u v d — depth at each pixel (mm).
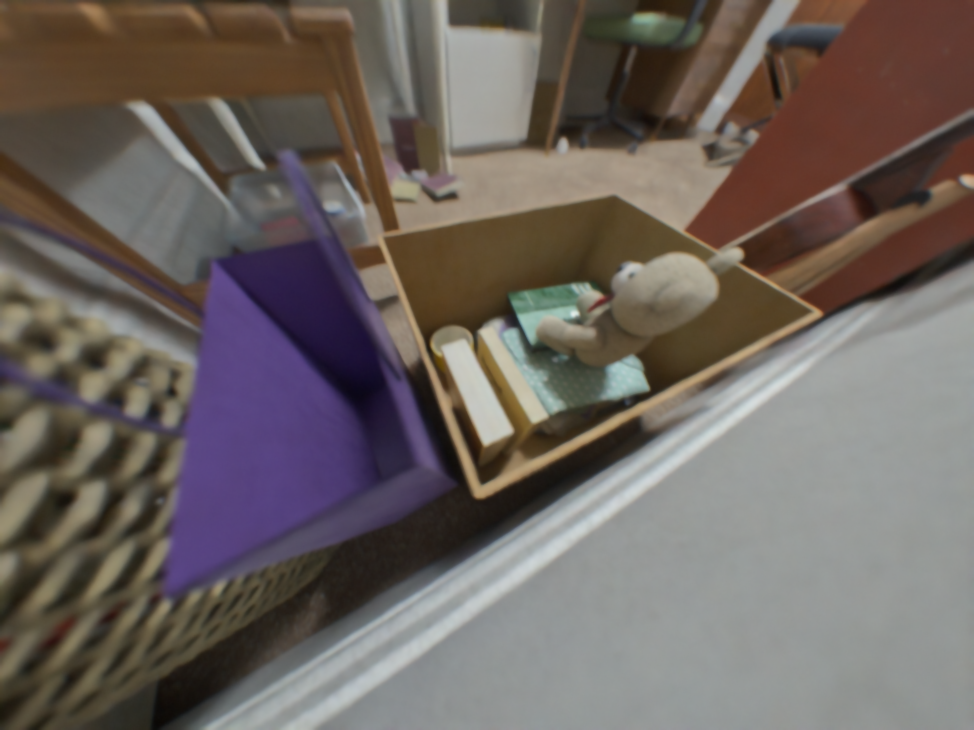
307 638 267
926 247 362
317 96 1114
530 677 93
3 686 80
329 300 255
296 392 221
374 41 1061
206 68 242
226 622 176
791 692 52
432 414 425
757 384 308
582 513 213
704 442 245
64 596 91
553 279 472
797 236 313
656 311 191
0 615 77
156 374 134
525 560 188
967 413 96
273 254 197
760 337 262
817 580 71
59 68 208
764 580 80
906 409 121
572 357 367
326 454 227
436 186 901
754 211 516
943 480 77
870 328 313
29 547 80
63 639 92
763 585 78
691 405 390
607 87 1645
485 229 315
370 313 180
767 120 1307
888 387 150
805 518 94
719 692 59
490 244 339
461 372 246
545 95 1199
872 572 65
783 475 127
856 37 351
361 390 420
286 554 118
